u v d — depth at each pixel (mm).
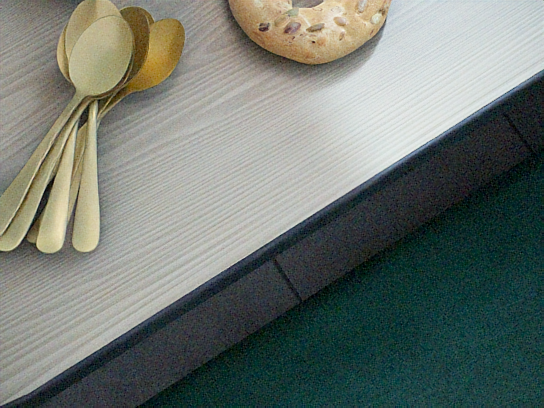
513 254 1044
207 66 777
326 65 776
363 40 763
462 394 1015
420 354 1021
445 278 1046
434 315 1031
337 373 1024
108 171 764
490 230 1060
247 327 1498
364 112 770
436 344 1022
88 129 751
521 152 1539
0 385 738
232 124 769
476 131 1545
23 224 748
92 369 758
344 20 756
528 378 1018
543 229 1050
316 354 1036
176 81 775
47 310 747
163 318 748
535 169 1084
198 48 780
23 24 784
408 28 781
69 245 755
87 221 746
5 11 786
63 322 745
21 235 747
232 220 757
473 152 1539
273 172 762
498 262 1043
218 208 758
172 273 750
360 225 1522
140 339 763
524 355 1021
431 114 769
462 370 1019
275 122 769
